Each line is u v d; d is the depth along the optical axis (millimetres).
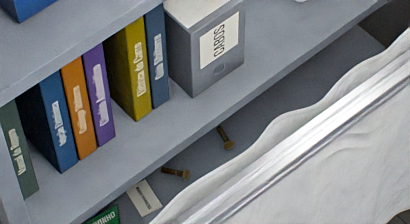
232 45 1584
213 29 1513
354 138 1502
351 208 1693
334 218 1700
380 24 2607
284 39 1678
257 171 1250
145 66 1498
